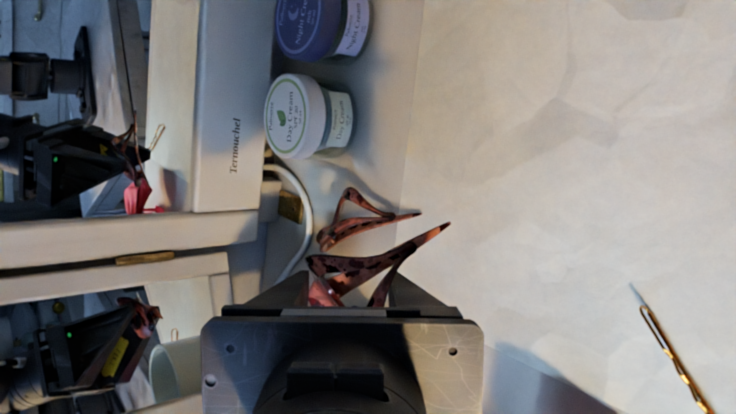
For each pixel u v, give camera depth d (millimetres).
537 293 288
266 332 183
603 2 248
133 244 382
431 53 335
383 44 368
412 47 347
